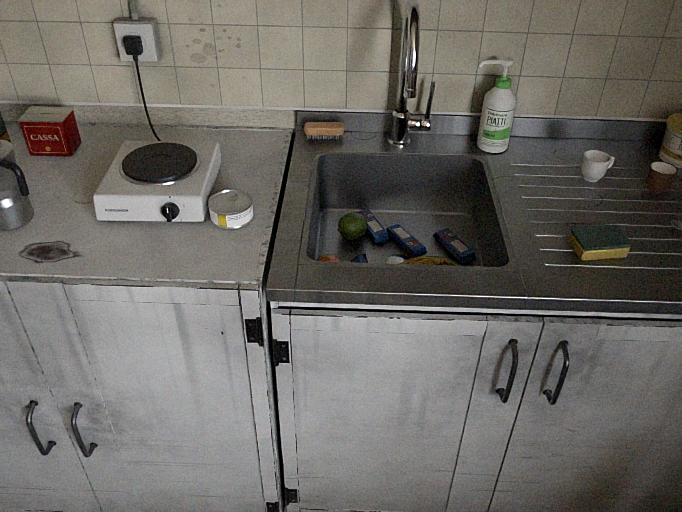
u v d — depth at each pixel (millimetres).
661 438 1357
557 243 1205
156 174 1239
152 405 1311
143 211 1211
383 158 1468
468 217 1544
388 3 1364
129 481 1483
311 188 1346
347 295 1094
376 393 1292
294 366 1248
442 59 1437
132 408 1319
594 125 1517
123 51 1409
